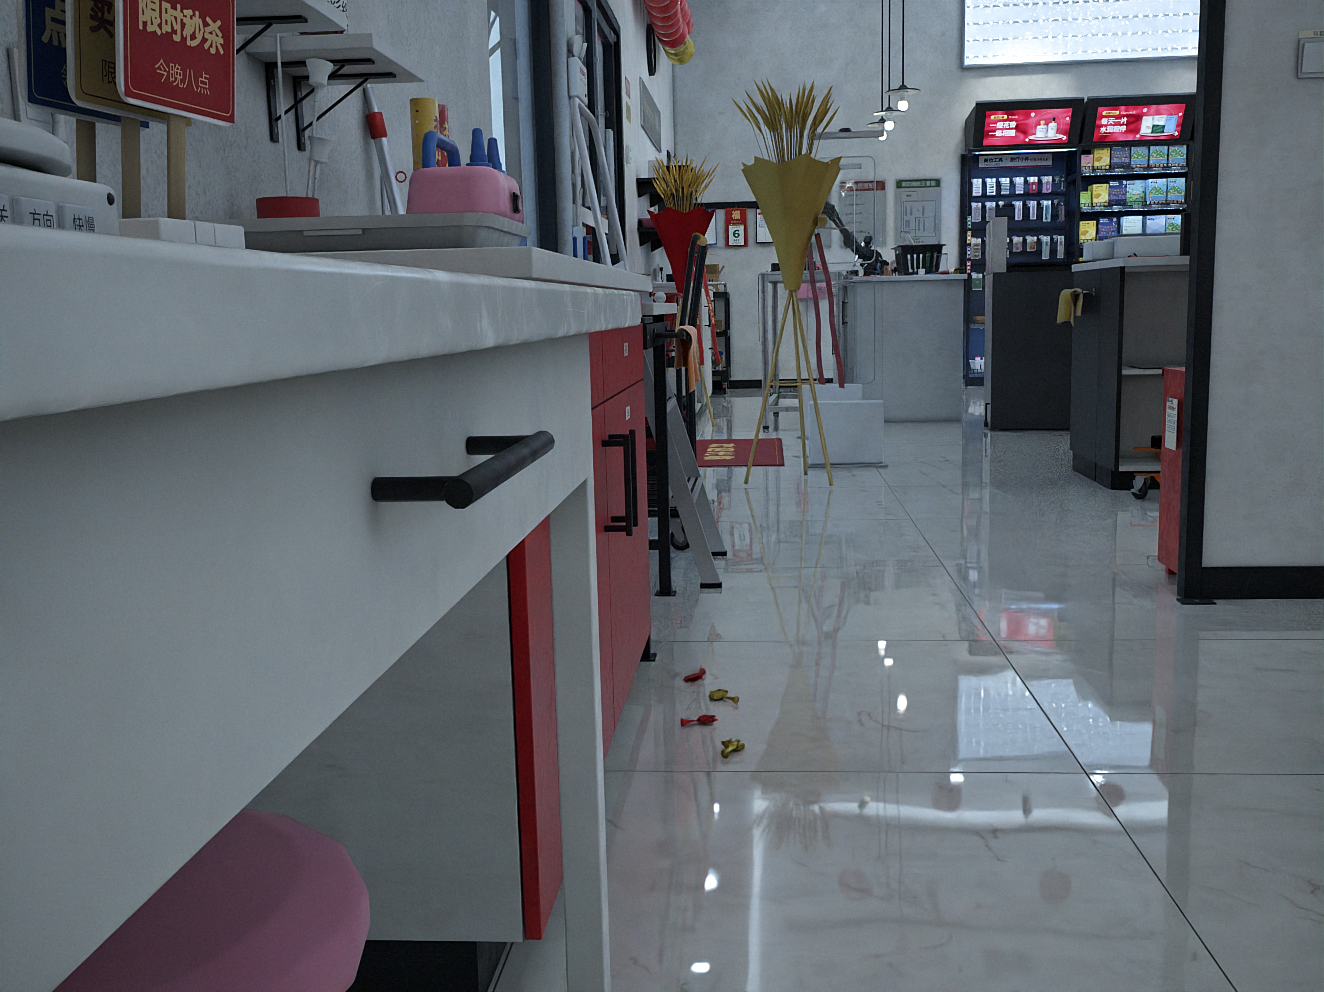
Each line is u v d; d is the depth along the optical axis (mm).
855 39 10976
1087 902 1564
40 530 218
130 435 249
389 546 417
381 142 2513
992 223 7130
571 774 939
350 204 2420
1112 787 1928
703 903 1585
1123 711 2280
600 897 952
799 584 3379
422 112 2146
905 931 1502
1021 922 1517
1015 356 7132
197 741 276
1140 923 1509
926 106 11017
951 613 3025
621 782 1996
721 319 11431
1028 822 1806
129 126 848
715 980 1403
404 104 2794
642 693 2455
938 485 5137
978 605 3098
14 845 209
